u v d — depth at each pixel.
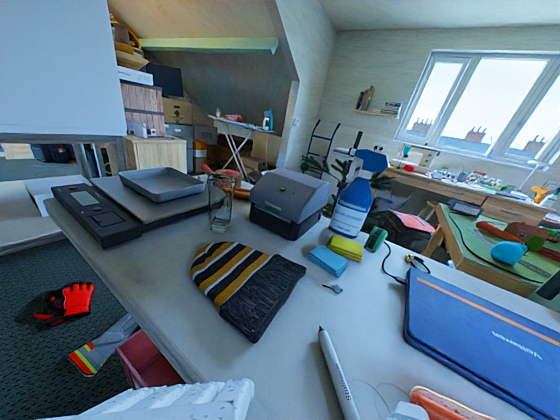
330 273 0.447
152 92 1.636
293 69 2.296
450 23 2.044
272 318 0.316
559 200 2.056
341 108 2.926
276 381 0.248
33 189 1.188
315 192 0.508
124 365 0.703
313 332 0.314
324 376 0.262
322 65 2.704
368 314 0.365
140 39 3.164
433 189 2.147
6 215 1.153
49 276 1.116
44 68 0.855
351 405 0.225
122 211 0.467
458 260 0.709
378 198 2.823
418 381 0.278
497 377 0.280
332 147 3.162
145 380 0.786
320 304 0.366
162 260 0.392
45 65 0.854
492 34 1.980
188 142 2.854
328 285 0.408
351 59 2.683
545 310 0.468
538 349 0.337
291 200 0.502
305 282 0.409
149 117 1.692
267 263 0.414
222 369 0.249
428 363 0.303
